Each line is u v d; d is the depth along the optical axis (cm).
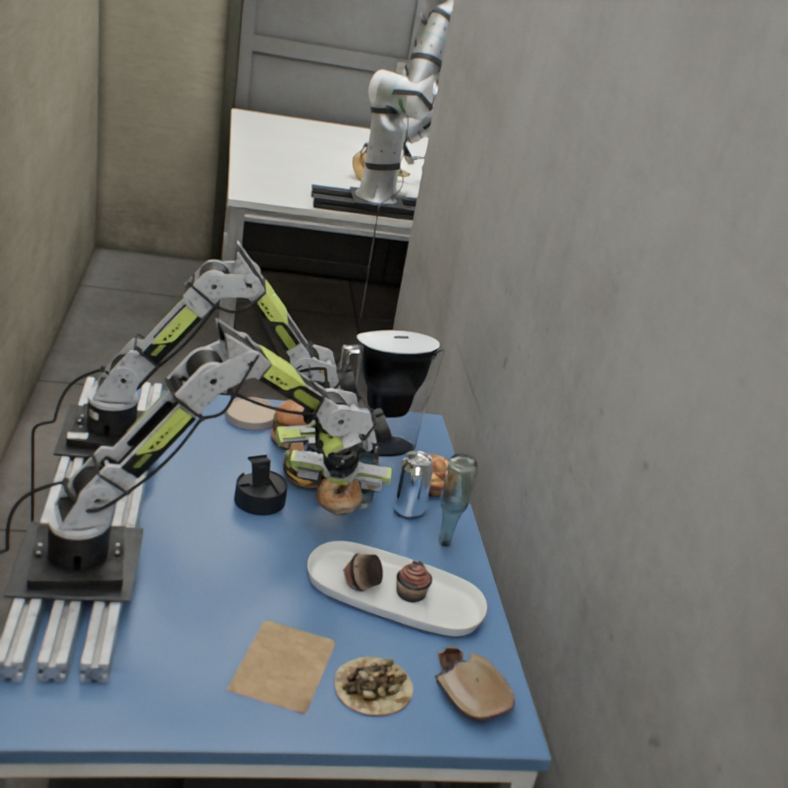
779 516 106.4
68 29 366.4
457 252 268.9
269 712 147.2
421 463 192.4
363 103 463.7
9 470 315.4
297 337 191.3
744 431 114.8
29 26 303.1
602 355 159.2
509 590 195.2
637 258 149.4
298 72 453.9
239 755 140.5
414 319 321.0
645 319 144.4
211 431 212.5
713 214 127.4
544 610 174.6
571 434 169.5
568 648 161.9
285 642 160.2
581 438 164.7
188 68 450.8
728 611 114.7
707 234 128.4
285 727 145.2
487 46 258.2
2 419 313.2
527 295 202.1
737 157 123.0
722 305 122.7
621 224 156.9
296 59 451.1
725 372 120.3
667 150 143.0
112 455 158.4
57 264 383.8
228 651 156.5
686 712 122.3
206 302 183.6
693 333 129.4
